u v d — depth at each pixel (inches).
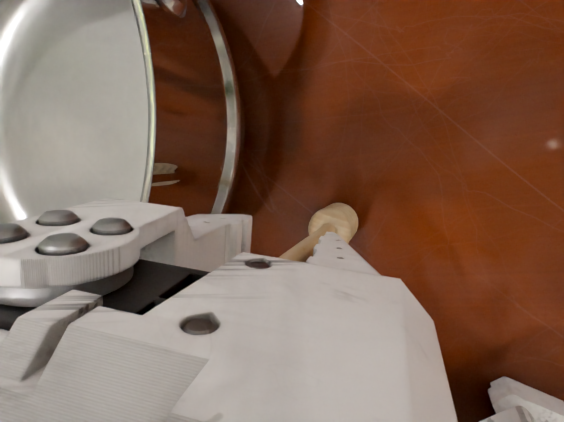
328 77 7.54
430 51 6.93
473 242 7.14
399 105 7.21
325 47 7.48
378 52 7.20
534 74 6.50
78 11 8.96
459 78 6.85
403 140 7.27
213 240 4.09
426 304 7.55
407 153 7.28
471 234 7.13
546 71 6.44
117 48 8.77
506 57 6.59
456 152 7.02
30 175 10.09
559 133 6.50
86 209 2.81
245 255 2.56
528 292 6.97
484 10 6.60
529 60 6.50
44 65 9.47
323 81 7.58
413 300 2.30
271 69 7.87
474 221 7.08
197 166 5.93
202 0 6.58
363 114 7.43
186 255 3.32
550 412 6.57
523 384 7.17
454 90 6.90
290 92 7.81
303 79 7.69
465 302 7.32
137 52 8.63
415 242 7.45
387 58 7.17
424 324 2.15
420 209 7.34
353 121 7.51
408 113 7.18
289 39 7.67
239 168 7.69
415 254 7.48
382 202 7.54
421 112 7.11
